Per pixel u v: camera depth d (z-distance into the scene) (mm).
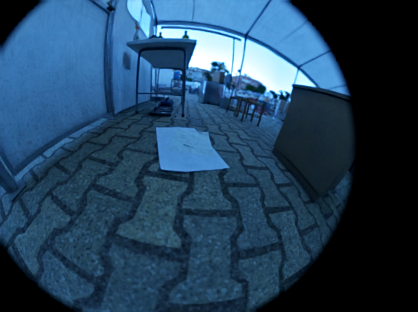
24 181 175
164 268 107
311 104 163
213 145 527
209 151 471
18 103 138
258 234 135
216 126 827
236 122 1063
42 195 173
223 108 2052
